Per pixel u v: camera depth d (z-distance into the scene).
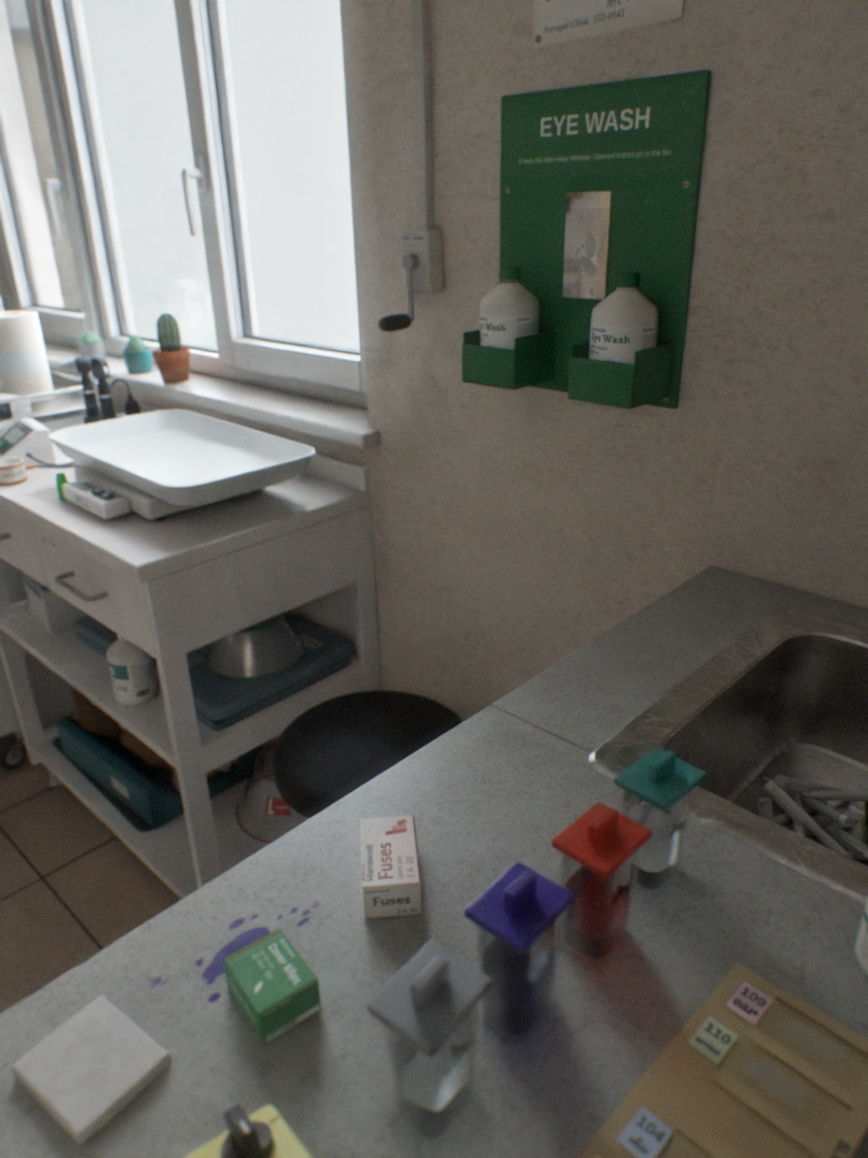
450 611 1.530
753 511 1.059
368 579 1.641
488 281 1.236
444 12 1.145
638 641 0.935
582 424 1.199
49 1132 0.454
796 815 0.806
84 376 1.899
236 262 1.830
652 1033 0.498
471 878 0.615
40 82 2.104
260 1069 0.484
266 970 0.512
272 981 0.504
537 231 1.142
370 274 1.402
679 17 0.936
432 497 1.468
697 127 0.952
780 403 0.993
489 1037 0.498
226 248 1.807
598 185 1.059
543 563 1.335
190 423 1.796
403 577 1.595
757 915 0.577
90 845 1.955
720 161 0.954
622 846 0.516
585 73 1.033
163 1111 0.463
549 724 0.793
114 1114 0.460
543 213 1.126
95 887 1.834
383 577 1.639
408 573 1.581
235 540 1.387
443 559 1.499
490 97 1.136
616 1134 0.442
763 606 1.007
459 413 1.360
